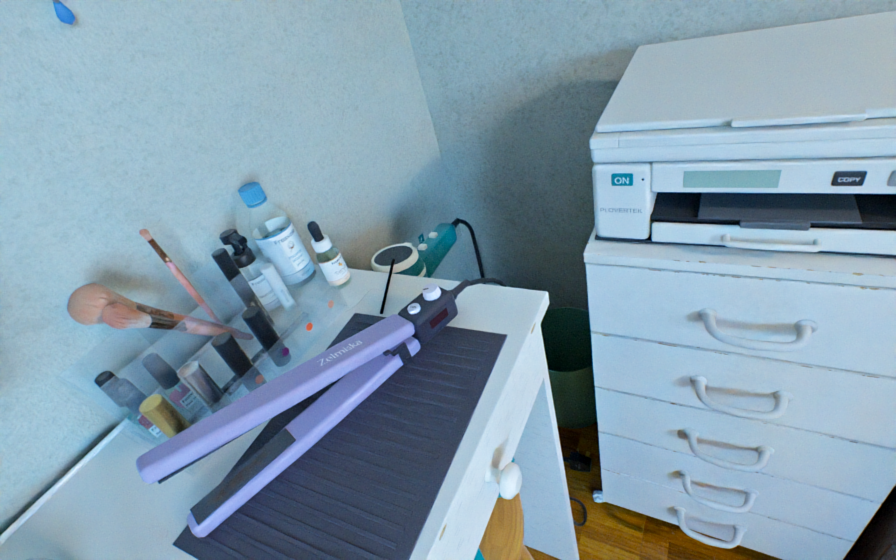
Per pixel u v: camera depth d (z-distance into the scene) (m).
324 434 0.415
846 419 0.561
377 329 0.448
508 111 0.933
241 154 0.622
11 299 0.428
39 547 0.402
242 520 0.372
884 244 0.438
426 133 1.015
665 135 0.467
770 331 0.529
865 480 0.611
